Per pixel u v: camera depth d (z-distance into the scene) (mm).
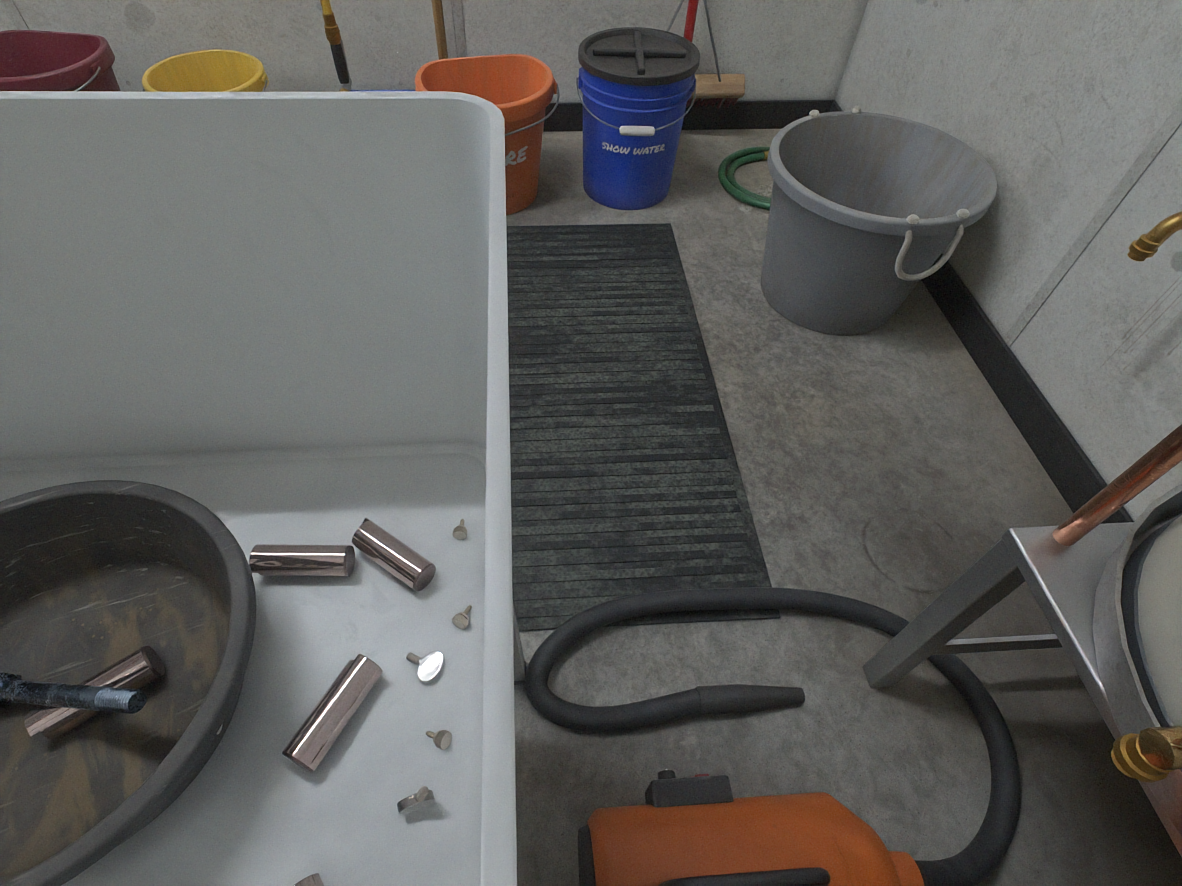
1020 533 719
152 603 499
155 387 533
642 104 1637
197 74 1887
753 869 706
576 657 1066
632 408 1398
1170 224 913
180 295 470
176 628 487
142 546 503
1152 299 1102
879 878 708
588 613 1068
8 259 441
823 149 1578
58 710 429
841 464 1326
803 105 2156
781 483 1293
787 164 1546
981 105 1485
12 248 435
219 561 455
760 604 1094
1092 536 719
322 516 562
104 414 551
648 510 1237
